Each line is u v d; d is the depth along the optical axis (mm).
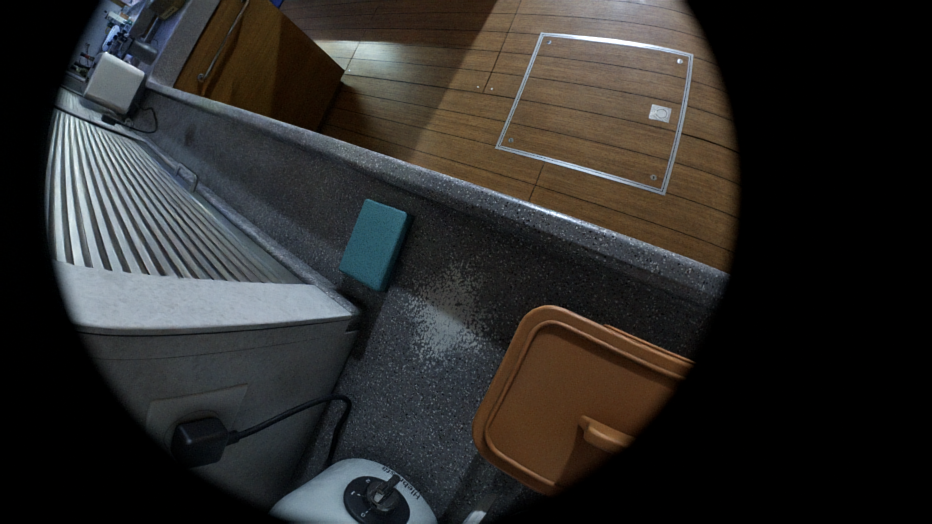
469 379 281
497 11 1484
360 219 369
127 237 267
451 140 1411
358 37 1969
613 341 176
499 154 1278
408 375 310
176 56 1110
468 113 1406
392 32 1820
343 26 2090
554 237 254
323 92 1756
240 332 215
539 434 180
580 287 258
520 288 283
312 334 285
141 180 472
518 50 1366
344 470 271
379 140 1628
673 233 895
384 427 305
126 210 325
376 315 349
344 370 348
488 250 307
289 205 474
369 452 304
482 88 1406
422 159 1460
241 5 1249
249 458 264
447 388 288
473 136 1361
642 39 1095
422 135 1499
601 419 165
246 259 372
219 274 296
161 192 468
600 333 181
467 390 278
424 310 322
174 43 1088
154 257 260
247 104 1429
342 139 1771
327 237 418
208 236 385
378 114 1685
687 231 873
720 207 829
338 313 315
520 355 200
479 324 291
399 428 298
